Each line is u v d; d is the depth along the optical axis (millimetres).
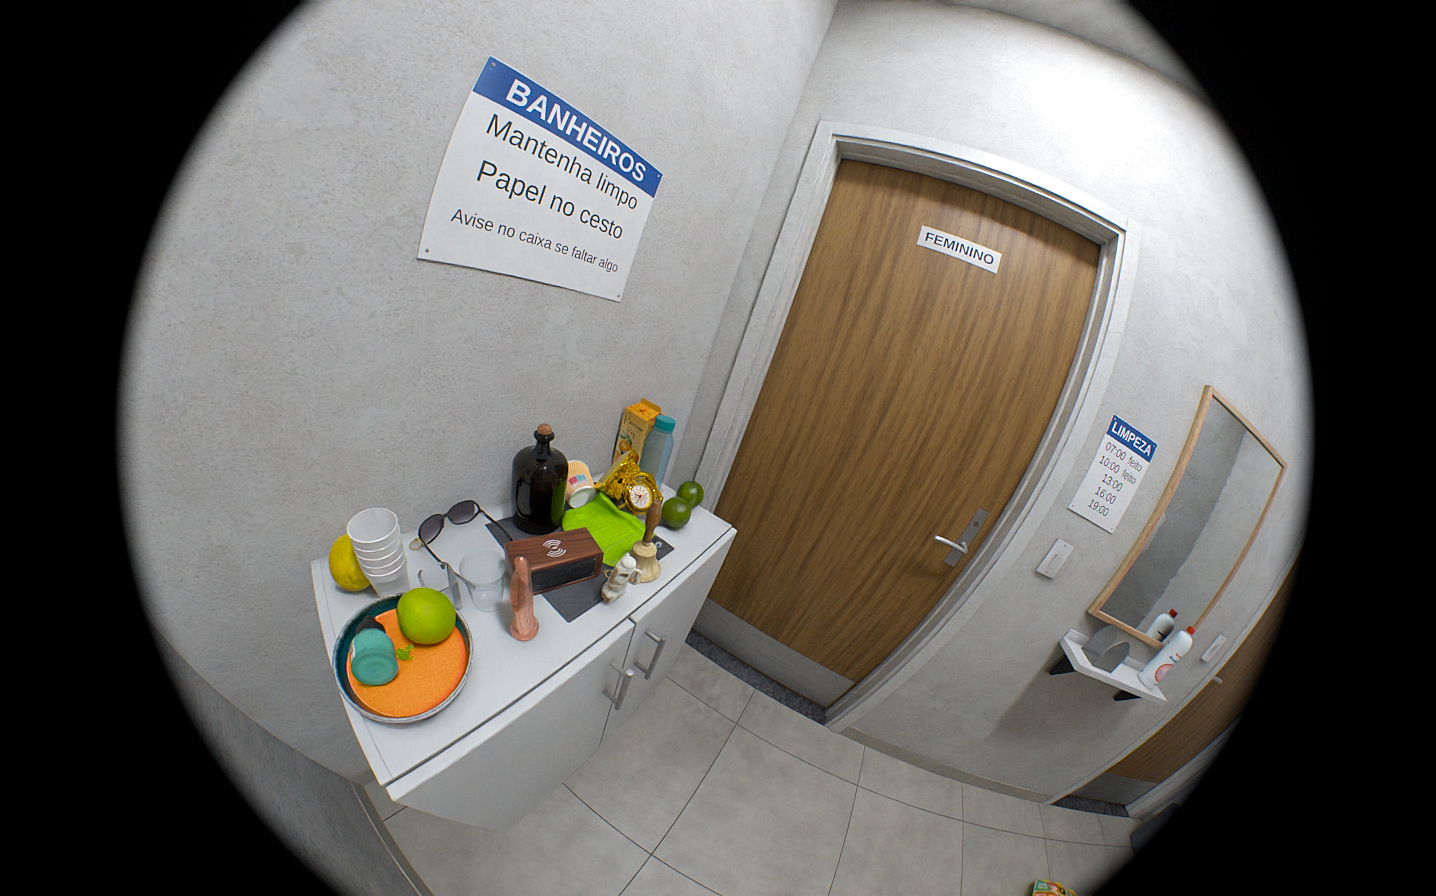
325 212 144
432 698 184
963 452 768
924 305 766
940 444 800
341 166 133
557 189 377
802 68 635
